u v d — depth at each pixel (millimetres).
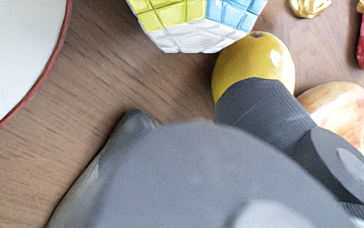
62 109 186
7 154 177
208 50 178
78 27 174
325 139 76
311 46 327
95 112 200
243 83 87
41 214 204
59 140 192
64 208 205
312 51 331
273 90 83
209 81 254
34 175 191
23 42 149
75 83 185
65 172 203
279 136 76
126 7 187
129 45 197
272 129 77
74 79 184
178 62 227
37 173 192
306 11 287
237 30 152
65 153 198
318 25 320
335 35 347
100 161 207
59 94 182
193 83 244
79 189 205
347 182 66
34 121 179
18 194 190
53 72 175
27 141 181
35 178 192
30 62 153
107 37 187
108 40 188
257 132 79
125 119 204
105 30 184
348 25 355
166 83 227
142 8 147
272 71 207
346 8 339
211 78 236
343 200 65
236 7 146
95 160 208
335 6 325
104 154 208
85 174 207
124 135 203
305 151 72
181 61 228
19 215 195
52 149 192
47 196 202
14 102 155
